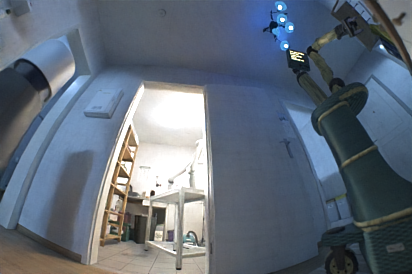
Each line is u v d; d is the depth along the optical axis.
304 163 1.291
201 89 1.846
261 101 1.594
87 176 0.918
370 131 1.317
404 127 0.717
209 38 1.732
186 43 1.800
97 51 1.590
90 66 1.509
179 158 3.775
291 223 0.765
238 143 1.212
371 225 0.197
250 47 1.790
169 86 1.810
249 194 0.931
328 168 2.247
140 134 3.609
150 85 1.791
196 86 1.826
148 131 3.498
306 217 0.773
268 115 1.445
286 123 1.647
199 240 2.417
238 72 2.157
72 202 0.764
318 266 0.421
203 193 1.361
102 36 1.591
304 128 3.164
